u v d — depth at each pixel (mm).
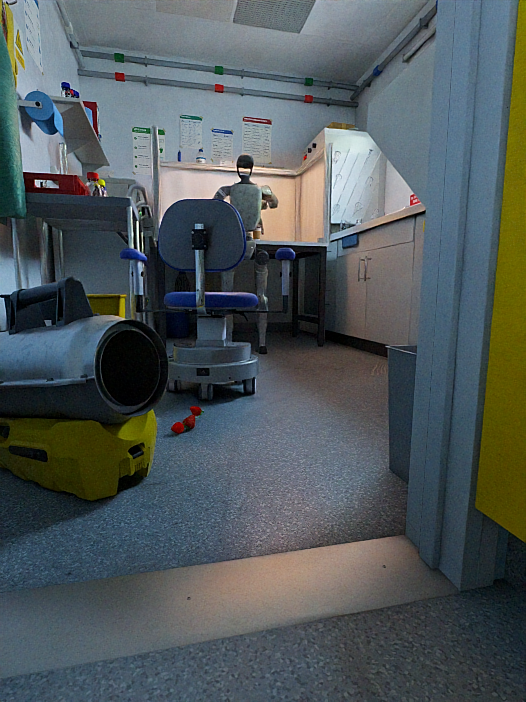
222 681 436
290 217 3720
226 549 663
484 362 520
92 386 727
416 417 660
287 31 3322
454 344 560
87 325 773
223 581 585
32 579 590
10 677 438
